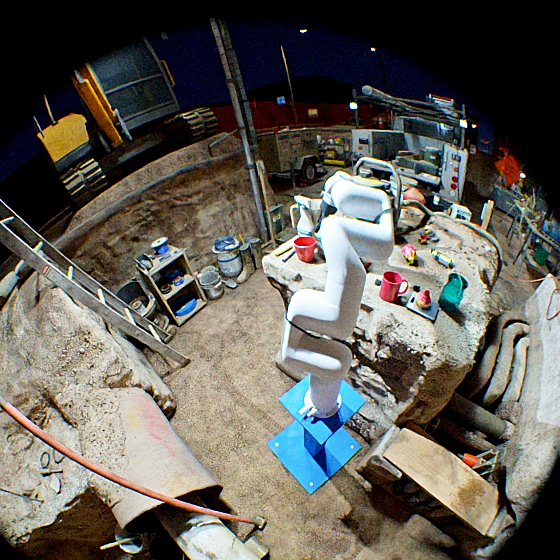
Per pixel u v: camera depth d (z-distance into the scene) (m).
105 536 0.997
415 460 0.817
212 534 0.844
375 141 2.697
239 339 2.087
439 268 0.885
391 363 0.771
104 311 1.257
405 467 0.813
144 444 0.983
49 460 0.860
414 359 0.667
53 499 0.708
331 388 0.566
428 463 0.786
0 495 0.516
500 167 3.037
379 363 0.826
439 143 2.857
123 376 1.237
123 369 1.250
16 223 0.799
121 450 0.913
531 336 0.895
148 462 0.904
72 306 1.018
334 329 0.472
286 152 3.947
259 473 1.346
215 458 1.458
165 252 2.000
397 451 0.872
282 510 1.165
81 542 0.911
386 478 0.933
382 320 0.695
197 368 1.974
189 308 2.348
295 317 0.506
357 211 0.464
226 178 2.369
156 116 1.890
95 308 1.205
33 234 0.936
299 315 0.499
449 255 0.931
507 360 0.895
